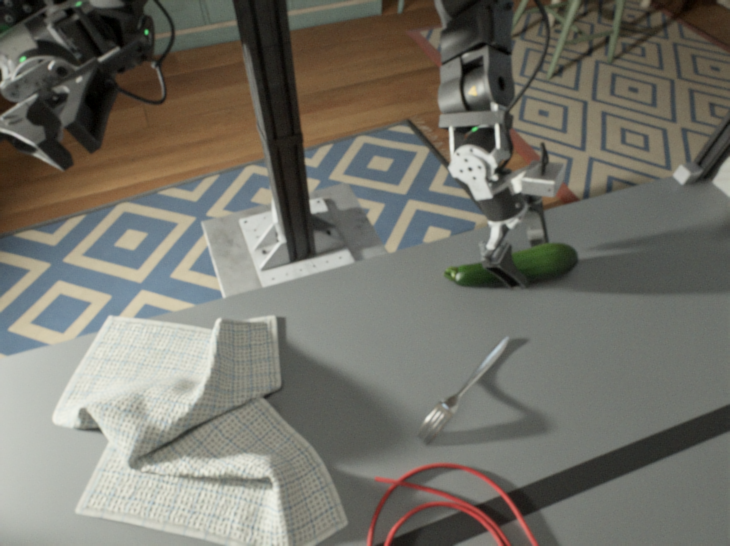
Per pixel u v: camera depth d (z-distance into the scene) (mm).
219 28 2442
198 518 517
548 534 516
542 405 603
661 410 601
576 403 605
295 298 695
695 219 802
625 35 2609
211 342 624
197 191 1829
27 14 379
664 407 604
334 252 1032
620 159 1981
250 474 520
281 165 819
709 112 2190
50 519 517
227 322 653
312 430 580
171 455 540
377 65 2399
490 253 624
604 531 518
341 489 540
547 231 781
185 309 681
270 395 605
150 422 536
